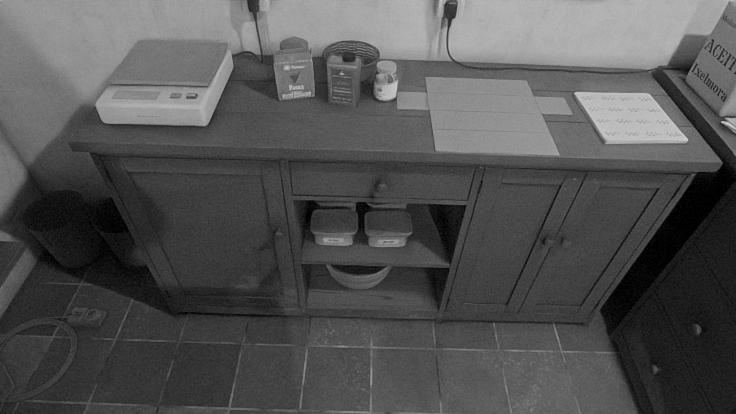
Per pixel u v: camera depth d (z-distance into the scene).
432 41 1.513
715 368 1.273
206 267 1.621
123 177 1.306
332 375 1.693
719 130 1.274
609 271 1.594
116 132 1.217
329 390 1.654
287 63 1.267
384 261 1.585
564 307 1.763
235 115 1.286
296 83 1.316
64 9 1.446
